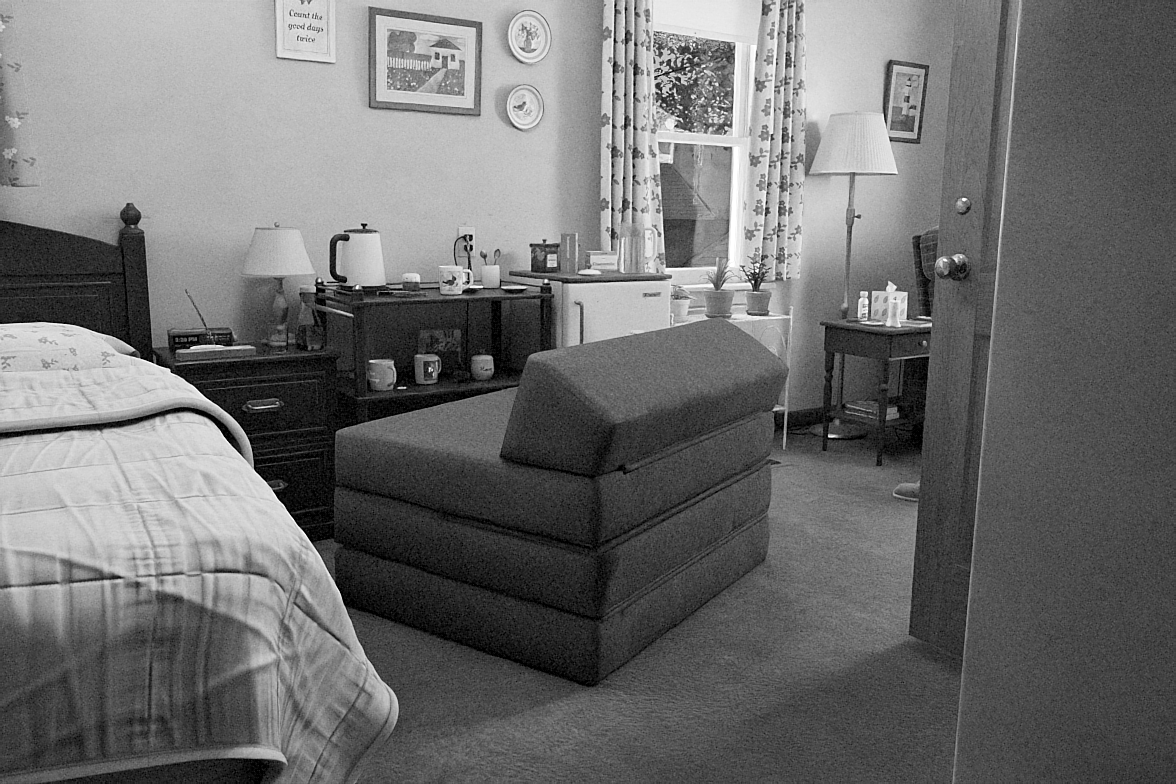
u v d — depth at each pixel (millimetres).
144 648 1284
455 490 2278
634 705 2069
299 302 3345
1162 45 619
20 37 2772
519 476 2166
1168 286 629
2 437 1853
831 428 4652
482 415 2690
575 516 2091
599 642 2123
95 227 2955
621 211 3907
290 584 1465
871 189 4907
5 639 1184
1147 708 665
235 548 1389
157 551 1335
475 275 3713
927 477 2316
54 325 2673
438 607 2366
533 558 2172
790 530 3241
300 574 1497
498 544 2227
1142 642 664
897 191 5022
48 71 2824
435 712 2030
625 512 2155
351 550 2536
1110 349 665
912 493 3588
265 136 3196
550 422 2089
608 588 2127
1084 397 683
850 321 4226
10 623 1188
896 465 4115
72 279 2897
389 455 2387
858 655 2320
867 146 4298
